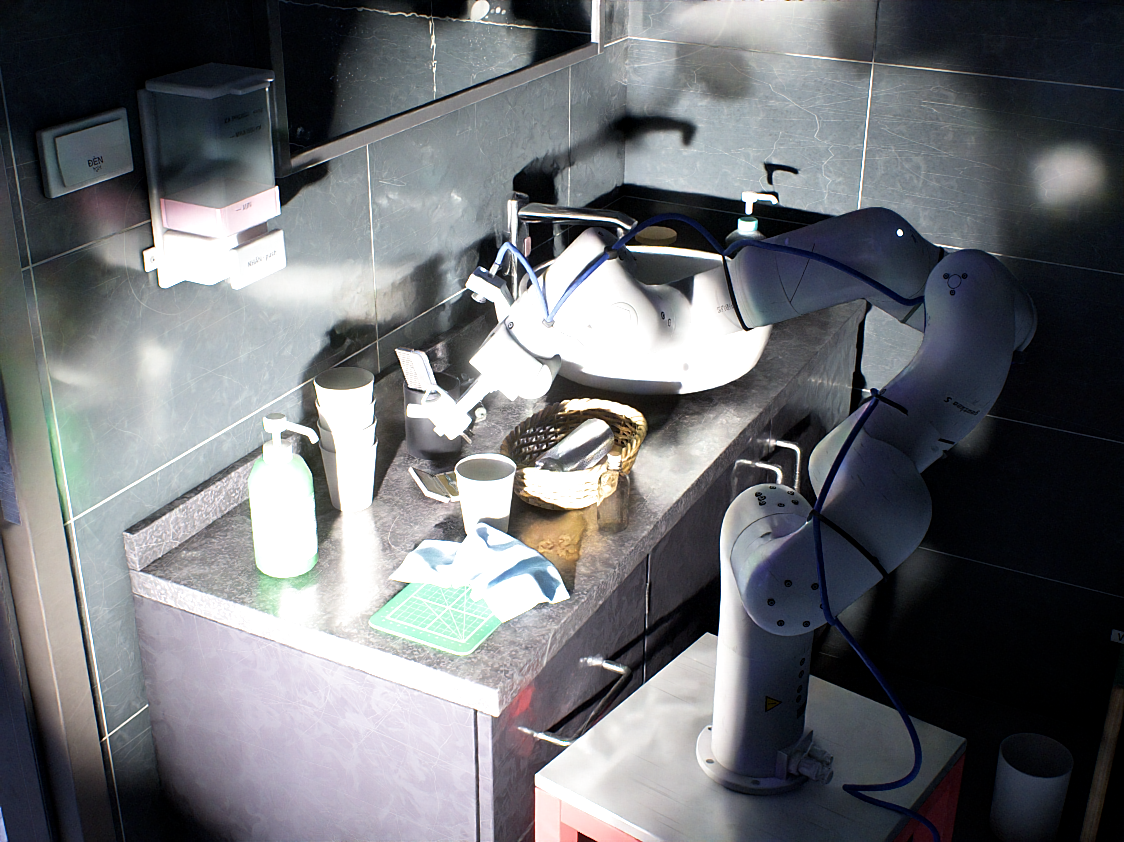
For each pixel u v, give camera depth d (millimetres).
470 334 2274
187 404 1724
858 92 2444
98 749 1691
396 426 2041
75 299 1526
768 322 1445
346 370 1796
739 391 2158
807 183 2550
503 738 1538
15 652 1597
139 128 1558
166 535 1712
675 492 1868
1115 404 2439
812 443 2426
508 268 2277
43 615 1565
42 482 1521
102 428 1603
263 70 1571
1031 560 2623
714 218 2663
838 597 1293
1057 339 2444
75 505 1590
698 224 1487
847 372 2539
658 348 1503
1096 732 2691
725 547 1393
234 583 1660
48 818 1700
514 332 1546
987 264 1278
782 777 1461
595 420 1928
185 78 1533
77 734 1652
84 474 1592
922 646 2802
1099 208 2328
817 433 2441
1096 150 2296
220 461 1804
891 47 2388
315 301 1914
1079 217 2349
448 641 1550
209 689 1703
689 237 2702
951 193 2434
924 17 2344
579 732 1634
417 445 1939
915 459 1321
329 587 1653
